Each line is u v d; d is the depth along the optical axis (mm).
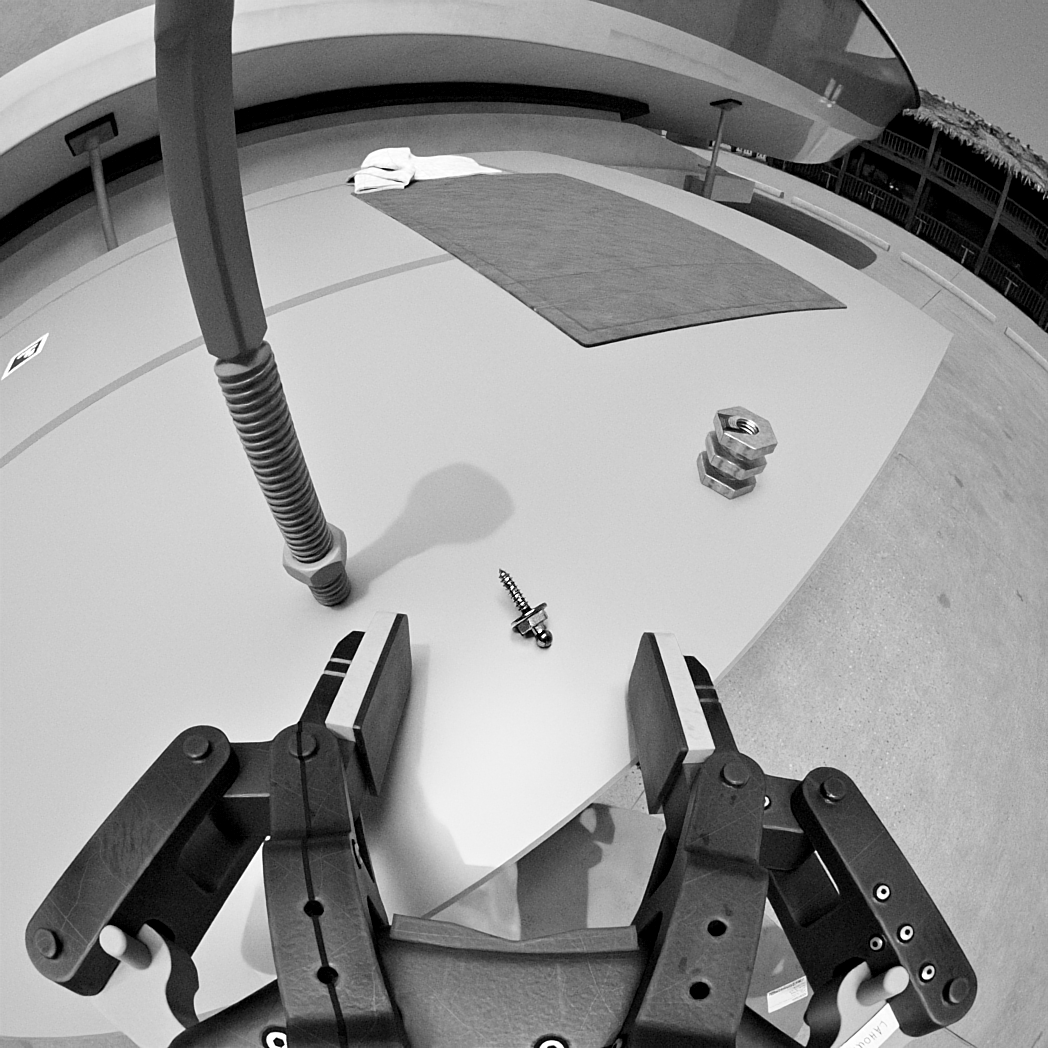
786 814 64
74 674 99
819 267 434
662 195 559
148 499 148
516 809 100
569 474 171
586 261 311
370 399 191
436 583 138
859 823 55
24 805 65
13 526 129
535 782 104
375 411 186
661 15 796
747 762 70
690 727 79
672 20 824
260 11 376
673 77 1164
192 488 153
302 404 188
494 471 169
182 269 317
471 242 324
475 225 357
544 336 234
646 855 426
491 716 115
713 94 1364
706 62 1031
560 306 255
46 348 239
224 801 58
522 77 1092
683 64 1012
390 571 139
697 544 155
